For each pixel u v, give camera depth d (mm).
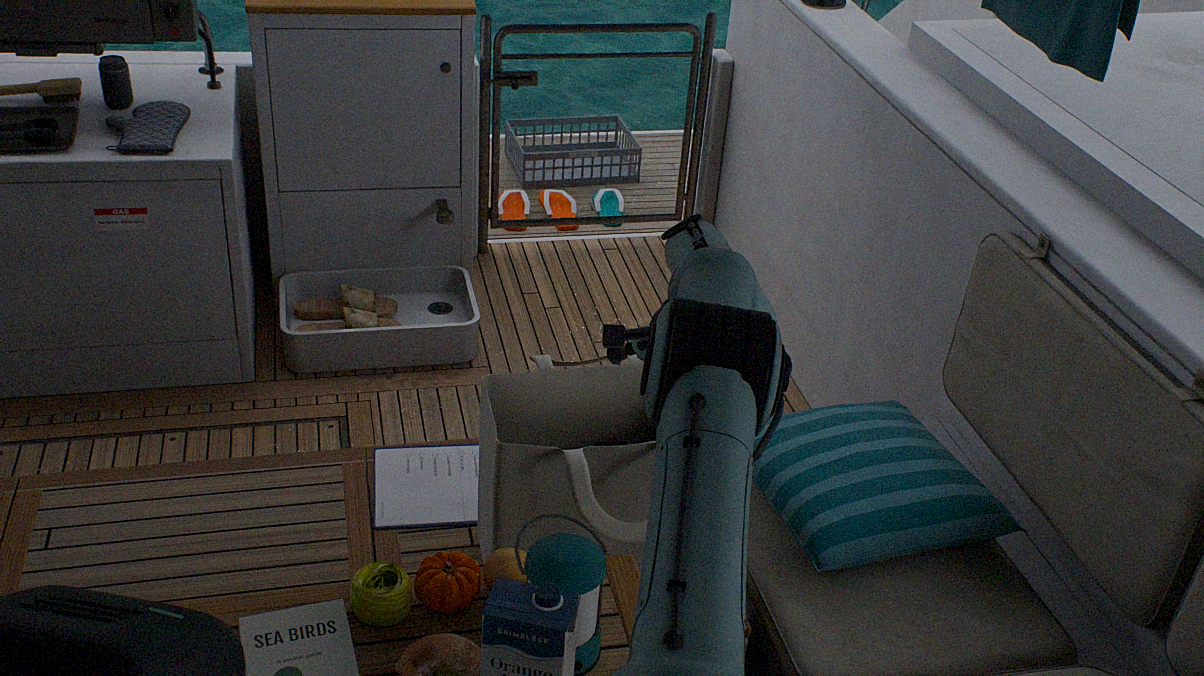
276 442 3031
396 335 3274
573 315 3621
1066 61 2213
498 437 2027
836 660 1915
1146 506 1907
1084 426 2036
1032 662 1954
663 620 813
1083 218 2250
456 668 1404
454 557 1559
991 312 2281
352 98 3269
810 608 2006
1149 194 2203
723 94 3762
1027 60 2767
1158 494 1886
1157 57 2818
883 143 2798
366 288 3538
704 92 3783
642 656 803
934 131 2577
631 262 3918
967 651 1954
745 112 3653
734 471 893
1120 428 1952
